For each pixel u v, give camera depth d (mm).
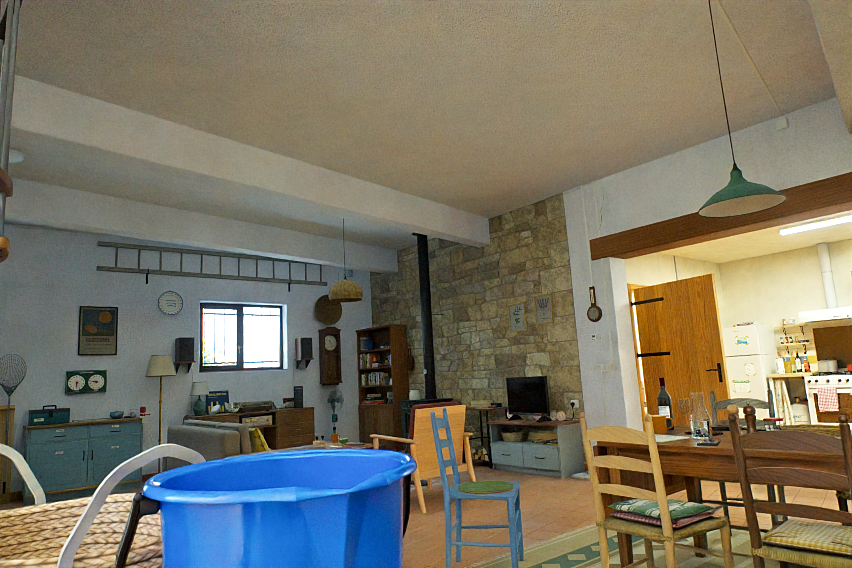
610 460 2449
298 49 3501
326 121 4496
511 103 4365
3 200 2026
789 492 4700
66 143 3804
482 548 3685
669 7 3282
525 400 6579
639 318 6820
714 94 4391
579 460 6119
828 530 2075
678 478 3390
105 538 954
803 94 4465
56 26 3142
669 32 3532
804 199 4648
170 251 7723
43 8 2988
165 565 509
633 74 4024
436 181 6029
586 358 6239
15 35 2132
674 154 5577
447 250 8211
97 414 6919
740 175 2869
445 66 3790
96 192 5780
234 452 4490
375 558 514
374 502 519
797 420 7302
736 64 3958
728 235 5354
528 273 6977
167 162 4277
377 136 4828
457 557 3447
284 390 8485
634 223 5877
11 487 6281
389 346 8933
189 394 7629
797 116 4739
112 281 7260
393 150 5144
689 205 5429
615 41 3601
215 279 8102
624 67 3923
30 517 959
